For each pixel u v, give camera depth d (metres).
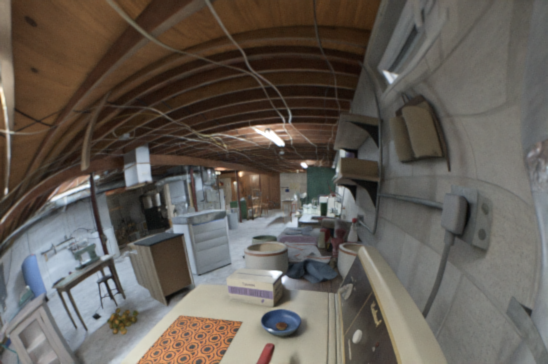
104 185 3.516
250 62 0.549
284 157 5.465
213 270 3.524
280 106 1.580
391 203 0.743
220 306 0.696
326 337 0.548
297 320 0.579
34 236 2.647
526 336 0.085
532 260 0.095
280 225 6.983
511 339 0.173
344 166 0.863
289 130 2.801
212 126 2.117
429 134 0.241
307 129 2.479
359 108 0.956
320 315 0.631
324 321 0.606
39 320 1.127
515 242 0.134
